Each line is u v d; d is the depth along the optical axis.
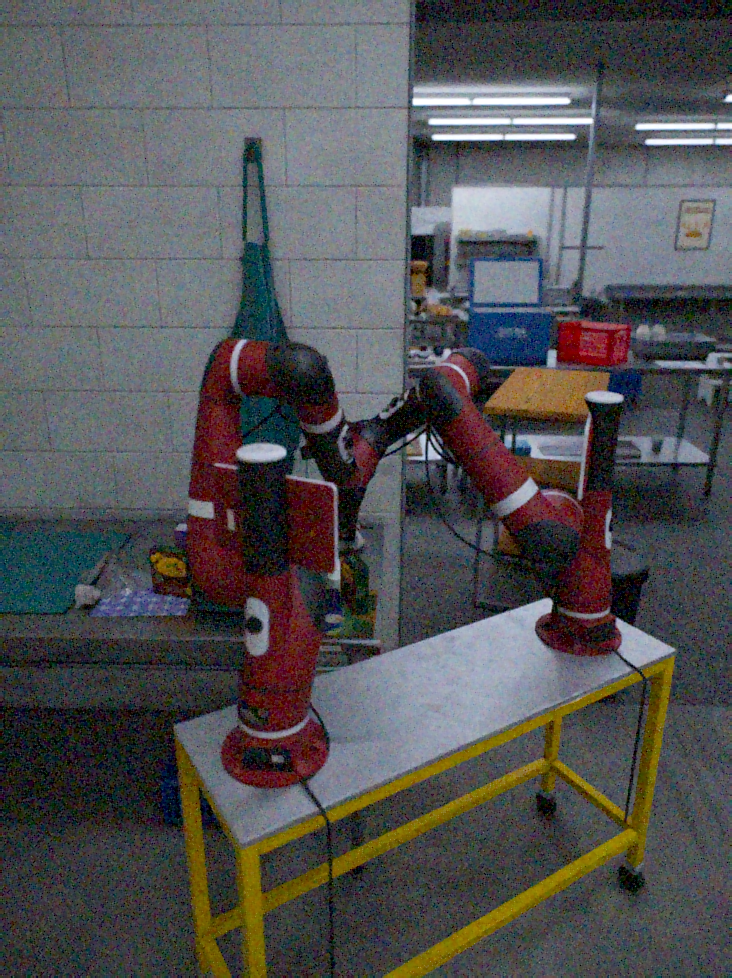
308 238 2.173
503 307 5.003
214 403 1.364
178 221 2.169
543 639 1.790
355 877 2.043
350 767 1.372
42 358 2.318
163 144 2.101
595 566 1.719
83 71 2.045
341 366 2.297
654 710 1.813
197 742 1.439
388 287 2.213
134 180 2.135
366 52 2.008
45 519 2.503
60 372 2.331
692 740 2.597
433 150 14.455
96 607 1.901
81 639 1.769
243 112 2.067
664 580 3.789
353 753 1.409
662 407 7.537
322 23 1.988
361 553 2.225
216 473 1.299
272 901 1.739
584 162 14.444
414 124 11.464
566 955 1.826
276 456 1.191
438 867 2.076
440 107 9.905
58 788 2.369
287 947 1.845
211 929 1.661
